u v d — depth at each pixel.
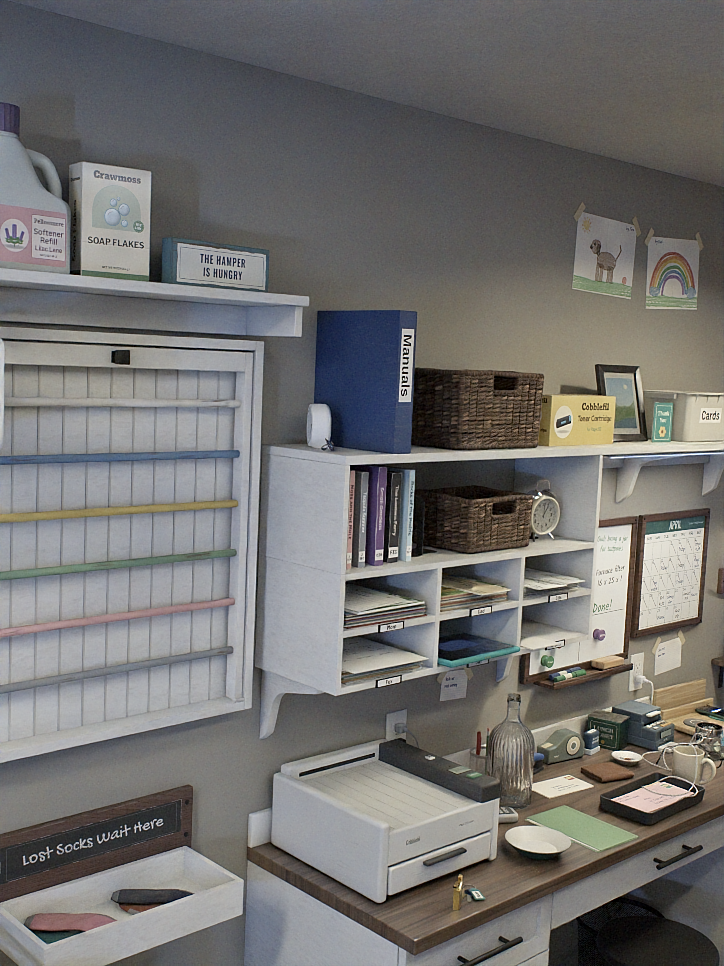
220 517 2.397
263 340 2.439
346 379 2.464
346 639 2.616
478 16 1.956
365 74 2.382
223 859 2.518
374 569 2.371
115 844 2.300
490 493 2.843
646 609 3.545
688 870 3.327
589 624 2.899
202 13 2.008
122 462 2.223
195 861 2.376
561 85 2.405
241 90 2.333
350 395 2.457
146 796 2.353
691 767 3.014
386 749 2.699
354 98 2.538
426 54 2.209
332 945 2.361
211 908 2.224
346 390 2.466
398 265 2.684
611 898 2.678
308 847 2.462
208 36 2.151
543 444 2.812
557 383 3.141
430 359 2.791
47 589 2.143
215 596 2.411
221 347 2.294
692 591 3.718
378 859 2.296
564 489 2.936
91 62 2.103
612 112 2.634
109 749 2.288
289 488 2.404
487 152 2.850
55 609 2.159
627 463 3.351
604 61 2.206
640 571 3.489
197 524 2.359
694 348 3.591
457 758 2.998
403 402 2.367
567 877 2.498
